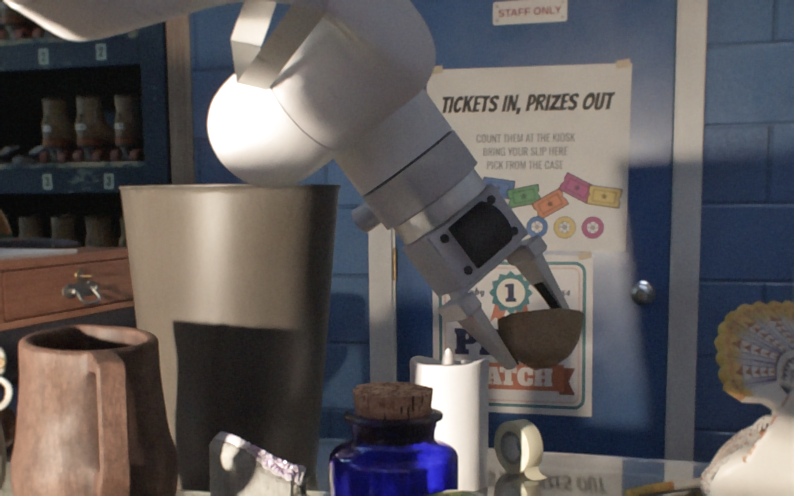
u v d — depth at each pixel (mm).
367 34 571
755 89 2797
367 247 3182
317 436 1117
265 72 598
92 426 831
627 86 2894
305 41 604
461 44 3016
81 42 3378
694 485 917
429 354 3171
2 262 1655
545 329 721
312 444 1104
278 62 589
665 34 2847
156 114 3328
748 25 2781
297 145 628
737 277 2875
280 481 911
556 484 1175
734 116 2821
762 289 2860
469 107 3032
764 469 799
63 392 827
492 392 3127
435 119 702
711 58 2819
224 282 1003
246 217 986
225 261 997
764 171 2817
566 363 3048
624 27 2877
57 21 529
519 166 3013
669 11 2836
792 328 941
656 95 2876
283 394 1048
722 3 2792
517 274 3057
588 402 3042
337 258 3216
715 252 2883
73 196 3912
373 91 603
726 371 867
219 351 1021
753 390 869
